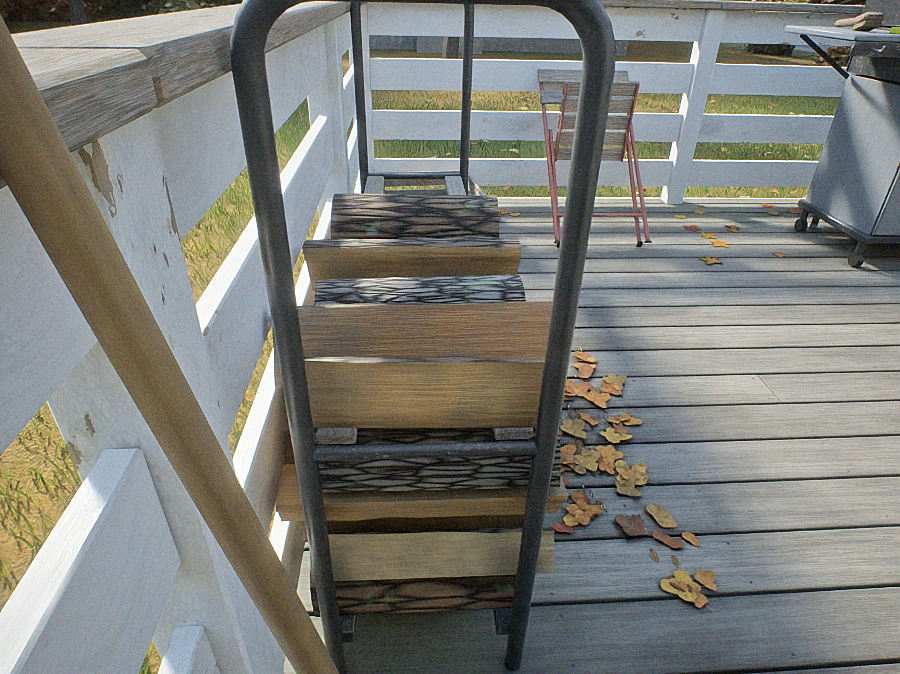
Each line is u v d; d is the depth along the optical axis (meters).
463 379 0.718
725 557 1.190
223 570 0.534
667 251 2.571
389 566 0.891
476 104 8.507
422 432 0.795
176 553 0.499
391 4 2.588
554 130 2.924
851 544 1.222
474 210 1.185
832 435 1.524
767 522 1.270
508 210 2.979
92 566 0.368
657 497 1.328
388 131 2.877
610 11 2.656
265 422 0.826
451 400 0.727
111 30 0.452
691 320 2.040
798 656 1.013
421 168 2.985
